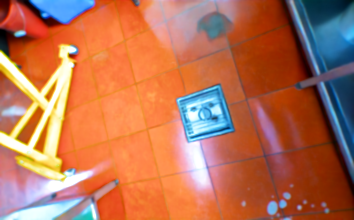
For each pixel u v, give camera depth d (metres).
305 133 0.686
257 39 0.745
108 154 0.963
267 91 0.730
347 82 0.522
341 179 0.649
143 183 0.895
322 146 0.668
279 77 0.717
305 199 0.682
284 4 0.717
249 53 0.754
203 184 0.802
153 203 0.876
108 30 0.980
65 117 1.063
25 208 0.854
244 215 0.747
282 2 0.719
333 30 0.535
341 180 0.649
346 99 0.522
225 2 0.789
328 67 0.537
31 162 0.988
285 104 0.709
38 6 0.881
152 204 0.878
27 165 1.013
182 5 0.850
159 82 0.879
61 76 0.964
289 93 0.705
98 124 0.988
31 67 1.162
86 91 1.018
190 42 0.835
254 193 0.737
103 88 0.982
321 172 0.668
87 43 1.023
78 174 1.024
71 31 1.063
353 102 0.517
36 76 1.146
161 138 0.870
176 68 0.853
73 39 1.057
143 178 0.896
